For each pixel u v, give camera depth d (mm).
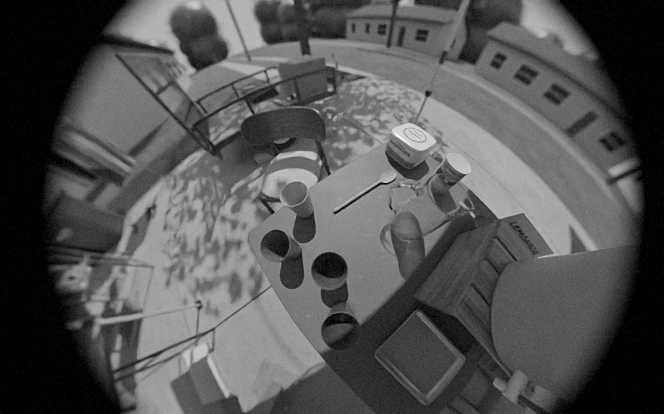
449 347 244
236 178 1406
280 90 1593
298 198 406
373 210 429
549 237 1012
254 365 656
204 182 1406
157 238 1055
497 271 188
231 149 1662
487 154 1652
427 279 329
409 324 284
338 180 480
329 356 256
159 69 542
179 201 1287
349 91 2421
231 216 1192
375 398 202
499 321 126
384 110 2032
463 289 193
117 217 1021
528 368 66
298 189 372
